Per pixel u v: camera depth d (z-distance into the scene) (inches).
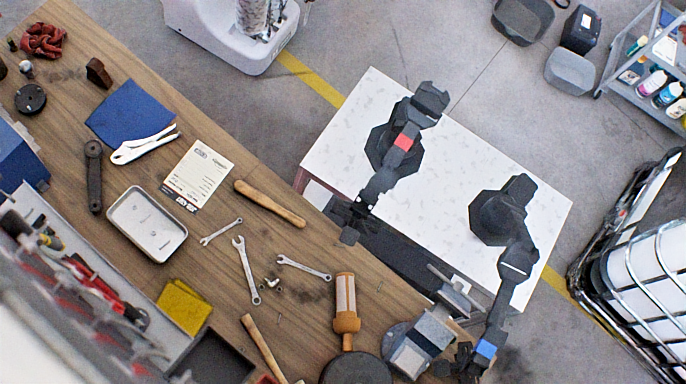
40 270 41.78
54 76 73.01
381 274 73.09
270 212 72.91
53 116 71.30
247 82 117.29
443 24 131.42
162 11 118.90
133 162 71.52
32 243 33.76
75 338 29.40
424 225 77.28
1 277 24.57
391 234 102.29
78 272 43.40
